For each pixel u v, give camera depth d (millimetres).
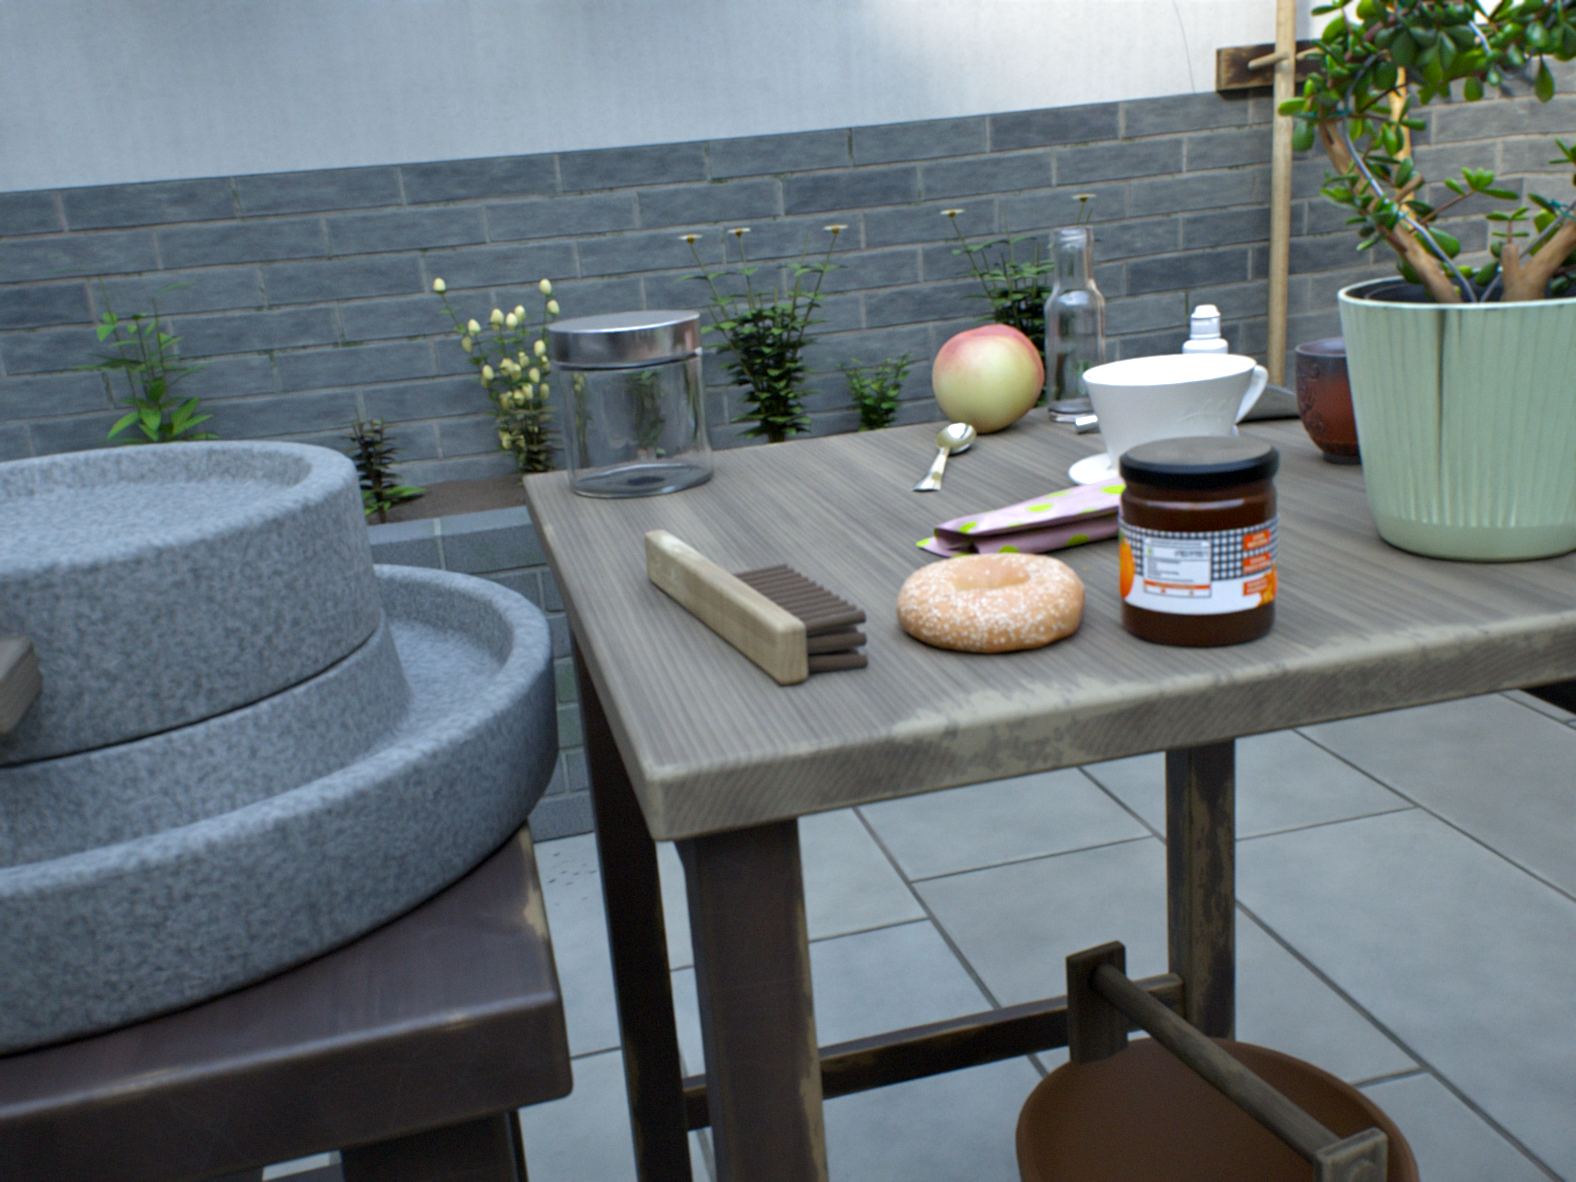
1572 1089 1462
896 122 2548
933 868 1986
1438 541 716
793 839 595
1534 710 2337
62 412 2362
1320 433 917
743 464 1084
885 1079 1278
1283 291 2708
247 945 618
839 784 573
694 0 2419
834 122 2523
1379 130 725
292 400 2436
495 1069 604
